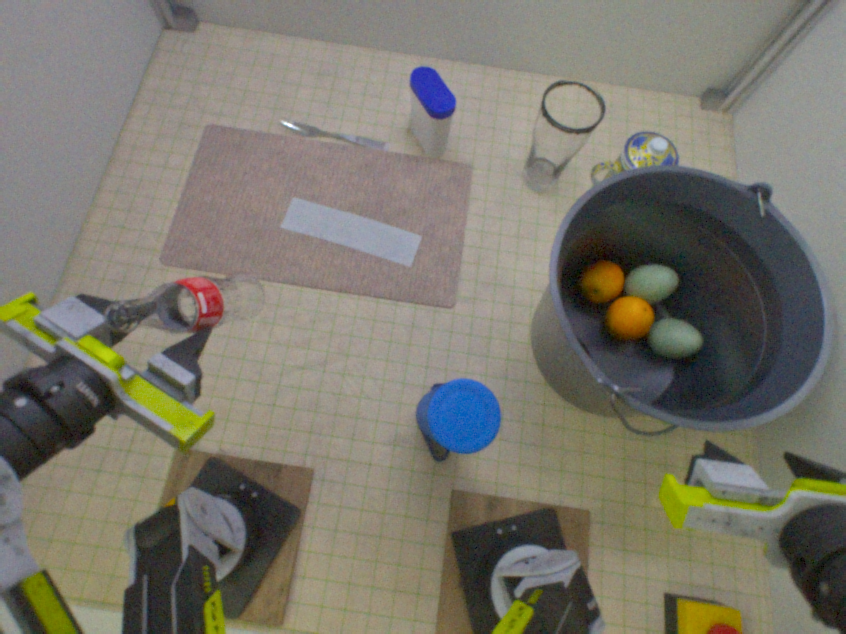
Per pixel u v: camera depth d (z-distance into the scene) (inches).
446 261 30.46
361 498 26.00
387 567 25.02
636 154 27.78
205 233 30.27
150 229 30.34
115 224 30.33
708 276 26.30
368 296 29.63
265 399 27.39
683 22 30.56
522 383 28.39
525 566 20.71
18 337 14.99
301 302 29.31
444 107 28.47
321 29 34.81
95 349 14.28
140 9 32.64
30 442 12.59
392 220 31.19
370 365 28.29
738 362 24.09
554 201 32.38
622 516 26.34
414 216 31.36
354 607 24.38
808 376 19.96
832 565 11.10
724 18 29.97
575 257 27.59
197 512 19.43
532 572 19.58
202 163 31.83
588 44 32.91
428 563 25.17
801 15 28.08
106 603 23.95
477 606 23.65
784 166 29.18
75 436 13.48
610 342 29.31
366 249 30.43
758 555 26.06
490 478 26.63
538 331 26.80
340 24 34.20
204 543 18.83
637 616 24.87
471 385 18.00
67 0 26.62
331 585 24.64
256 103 33.71
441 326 29.25
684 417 19.30
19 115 24.69
